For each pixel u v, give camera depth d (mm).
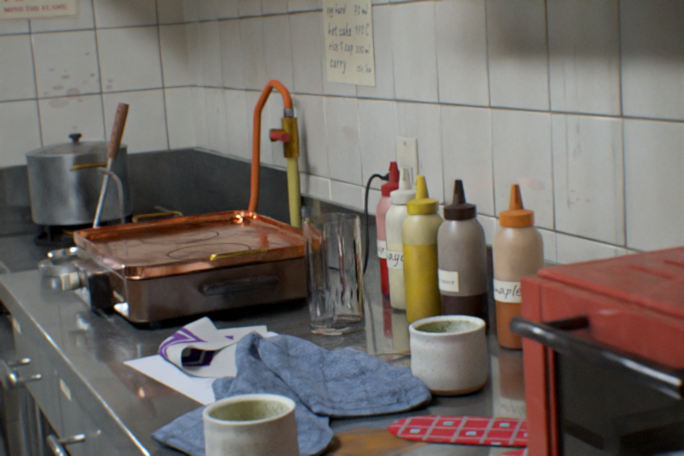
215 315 1797
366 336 1618
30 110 2959
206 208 3044
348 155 2212
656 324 723
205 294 1717
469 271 1563
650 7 1369
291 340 1392
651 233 1417
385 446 1196
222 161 2874
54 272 2166
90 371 1541
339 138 2241
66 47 2973
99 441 1520
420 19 1888
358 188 2189
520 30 1626
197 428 1243
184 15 3068
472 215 1567
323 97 2290
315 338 1626
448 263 1569
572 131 1542
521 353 1488
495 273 1506
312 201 2366
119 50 3021
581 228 1549
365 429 1250
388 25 1995
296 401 1306
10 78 2933
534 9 1588
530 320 781
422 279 1631
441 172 1885
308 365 1358
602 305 772
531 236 1482
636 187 1433
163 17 3052
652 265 850
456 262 1563
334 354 1366
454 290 1569
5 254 2657
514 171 1684
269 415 1145
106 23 3002
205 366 1520
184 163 3079
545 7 1566
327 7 2214
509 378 1391
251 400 1146
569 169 1558
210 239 1971
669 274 812
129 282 1721
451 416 1267
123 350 1633
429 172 1922
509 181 1699
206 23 2907
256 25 2584
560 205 1588
